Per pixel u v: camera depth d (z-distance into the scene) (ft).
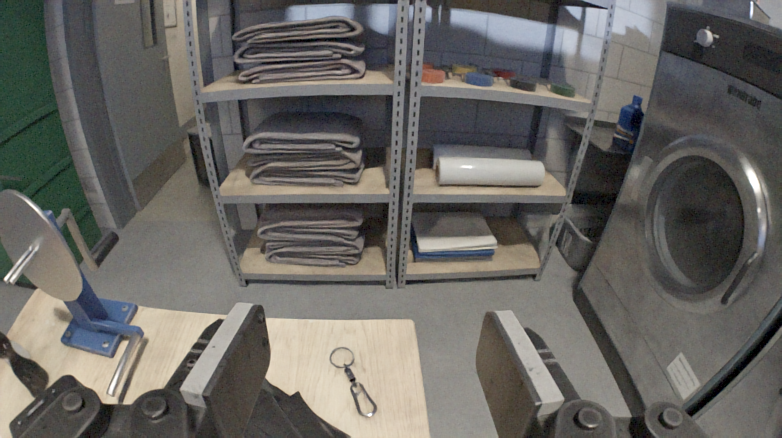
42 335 1.035
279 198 4.444
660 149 3.186
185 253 5.901
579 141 5.997
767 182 1.684
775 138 1.535
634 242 3.719
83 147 5.201
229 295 5.127
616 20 4.620
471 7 4.604
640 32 4.707
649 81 5.262
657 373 2.982
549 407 0.177
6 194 0.661
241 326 0.240
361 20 4.659
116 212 6.145
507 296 5.392
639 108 4.428
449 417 3.621
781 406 1.036
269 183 4.586
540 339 0.259
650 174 3.246
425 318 4.994
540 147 6.041
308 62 3.720
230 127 5.439
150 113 7.219
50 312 1.168
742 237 1.946
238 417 0.206
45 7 3.338
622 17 4.577
